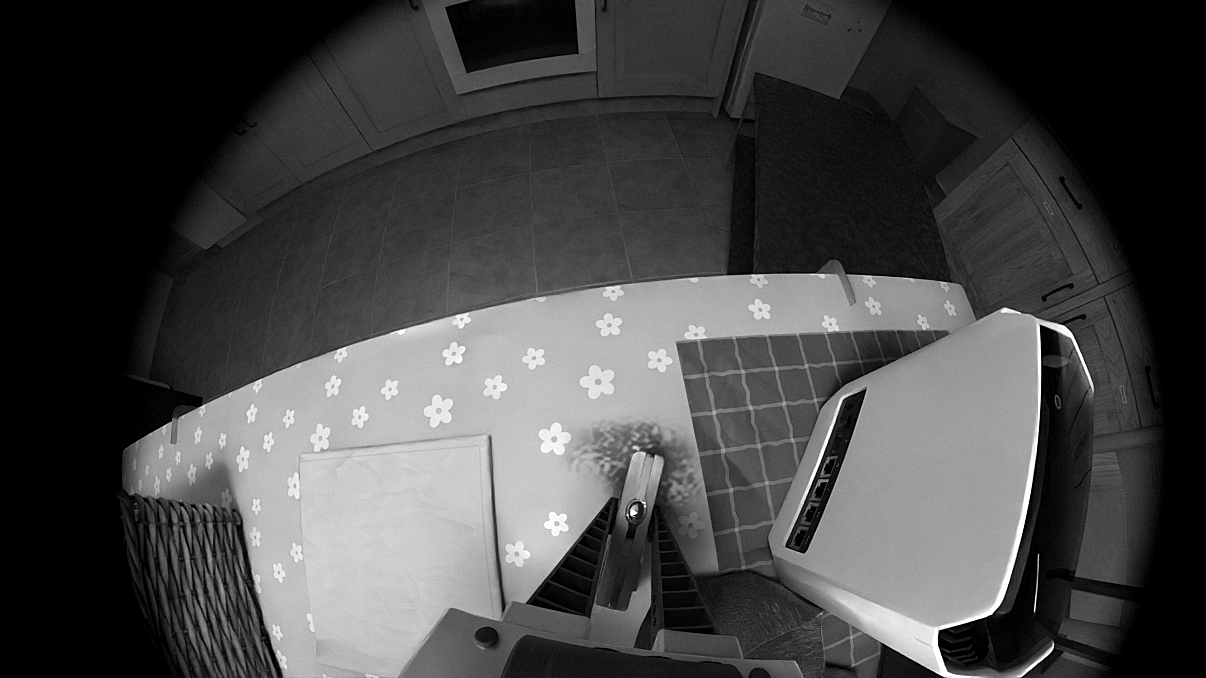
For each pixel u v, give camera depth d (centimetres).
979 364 10.5
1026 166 55.2
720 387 25.0
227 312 96.6
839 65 83.4
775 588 22.0
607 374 24.7
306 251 102.6
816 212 64.6
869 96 131.6
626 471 23.8
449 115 96.3
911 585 9.9
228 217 83.2
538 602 10.5
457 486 22.6
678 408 24.7
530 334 24.8
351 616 20.6
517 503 23.2
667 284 26.0
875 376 19.0
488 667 6.5
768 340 25.8
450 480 22.7
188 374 91.1
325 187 107.0
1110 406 52.5
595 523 17.0
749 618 21.3
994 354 9.8
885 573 11.5
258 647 17.8
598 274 106.5
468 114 99.0
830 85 94.8
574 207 110.0
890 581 11.0
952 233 100.0
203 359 92.8
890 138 73.6
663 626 10.3
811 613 20.8
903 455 13.7
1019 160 56.5
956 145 90.8
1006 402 8.7
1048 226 58.0
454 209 108.0
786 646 22.0
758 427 24.8
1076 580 14.4
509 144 113.9
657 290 25.9
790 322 26.2
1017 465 7.5
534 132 115.5
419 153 111.9
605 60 88.1
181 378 90.4
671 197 112.9
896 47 92.6
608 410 24.4
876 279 27.7
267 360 95.5
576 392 24.4
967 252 96.2
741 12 67.7
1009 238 75.1
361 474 22.2
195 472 20.9
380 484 22.2
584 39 75.4
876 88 123.7
